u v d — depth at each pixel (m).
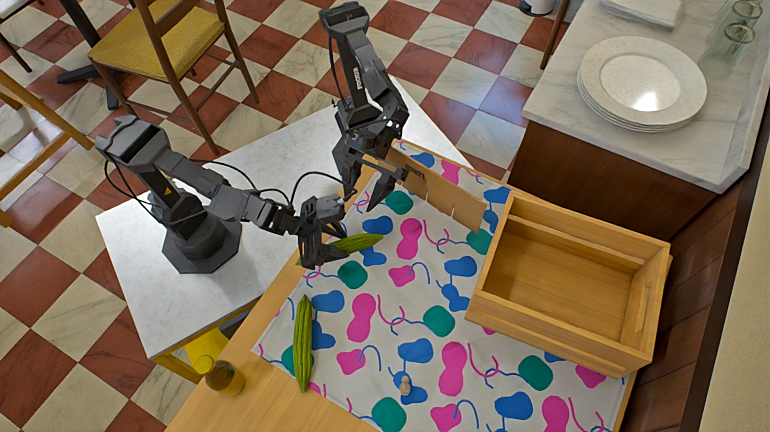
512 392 0.940
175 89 1.832
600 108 1.056
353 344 0.993
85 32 2.211
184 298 1.249
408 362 0.973
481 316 0.959
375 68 1.012
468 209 1.055
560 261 1.061
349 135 0.898
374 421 0.920
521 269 1.054
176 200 1.163
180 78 1.834
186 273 1.280
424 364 0.970
